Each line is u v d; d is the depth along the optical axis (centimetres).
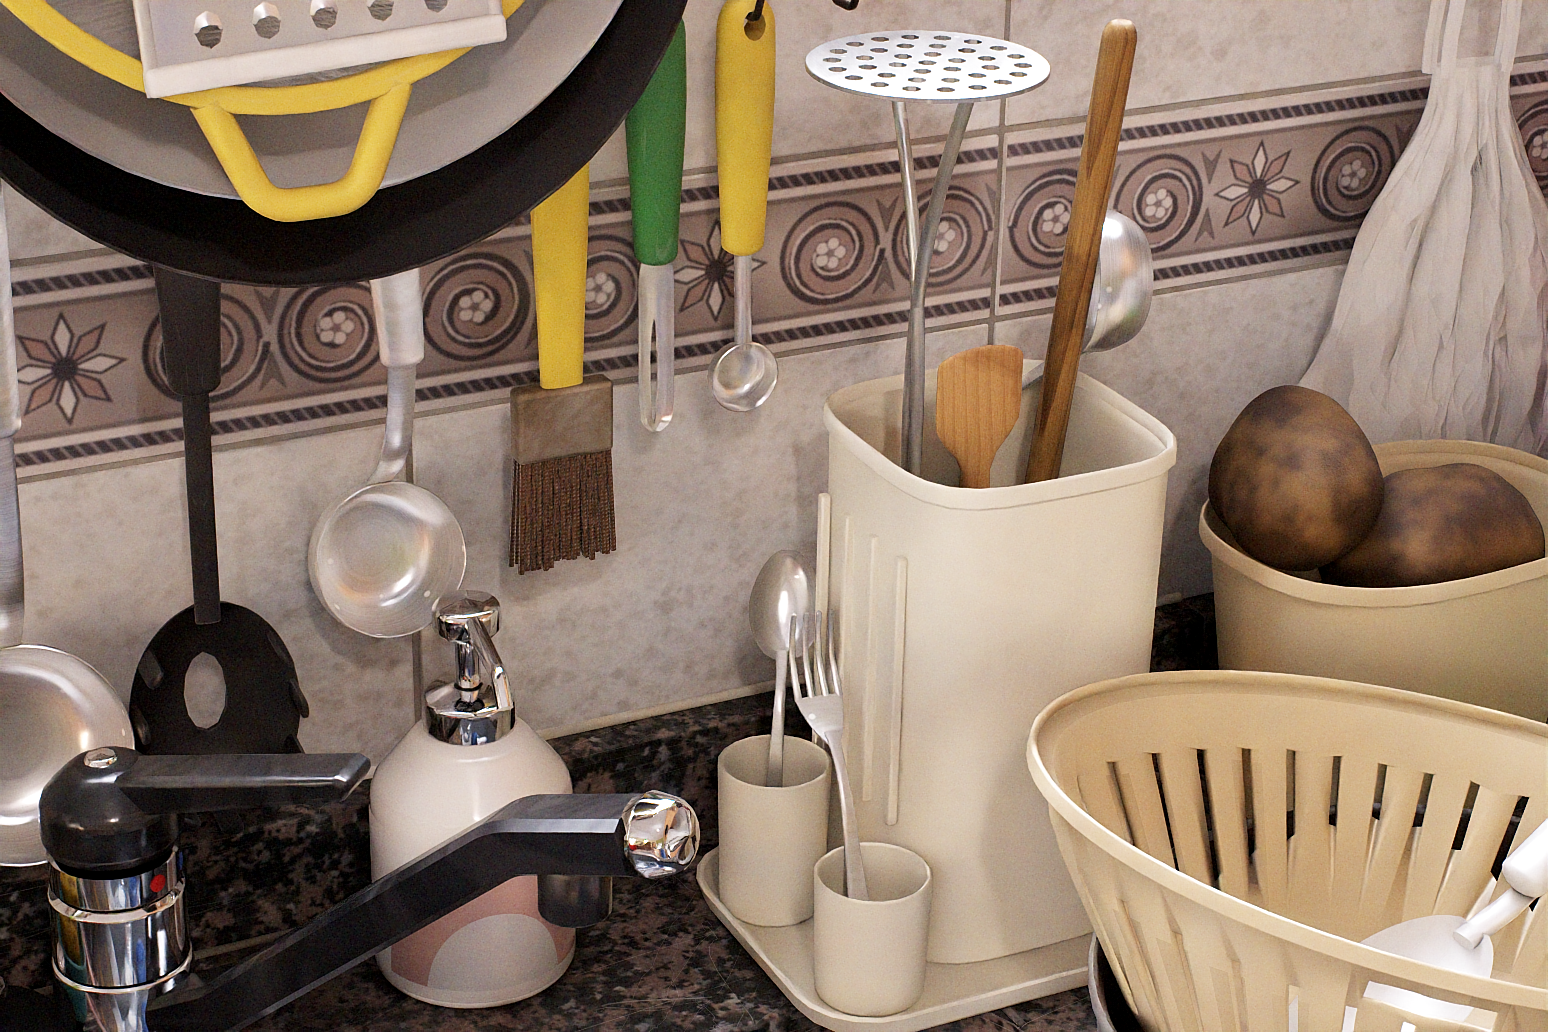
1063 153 119.5
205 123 82.9
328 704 113.8
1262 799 109.7
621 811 88.9
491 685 108.2
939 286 119.2
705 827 121.7
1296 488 114.1
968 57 104.0
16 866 104.5
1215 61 121.2
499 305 110.5
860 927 107.5
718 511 118.6
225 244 89.5
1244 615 118.4
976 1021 111.0
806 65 102.7
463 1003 109.3
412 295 103.1
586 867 89.2
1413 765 110.8
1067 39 117.5
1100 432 113.3
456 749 107.4
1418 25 125.3
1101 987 101.9
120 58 81.3
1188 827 108.4
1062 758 103.1
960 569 105.4
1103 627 108.7
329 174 87.1
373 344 108.7
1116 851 94.6
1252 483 115.8
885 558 107.9
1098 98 108.4
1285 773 110.2
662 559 118.2
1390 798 110.7
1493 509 117.0
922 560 105.9
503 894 107.7
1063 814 96.7
